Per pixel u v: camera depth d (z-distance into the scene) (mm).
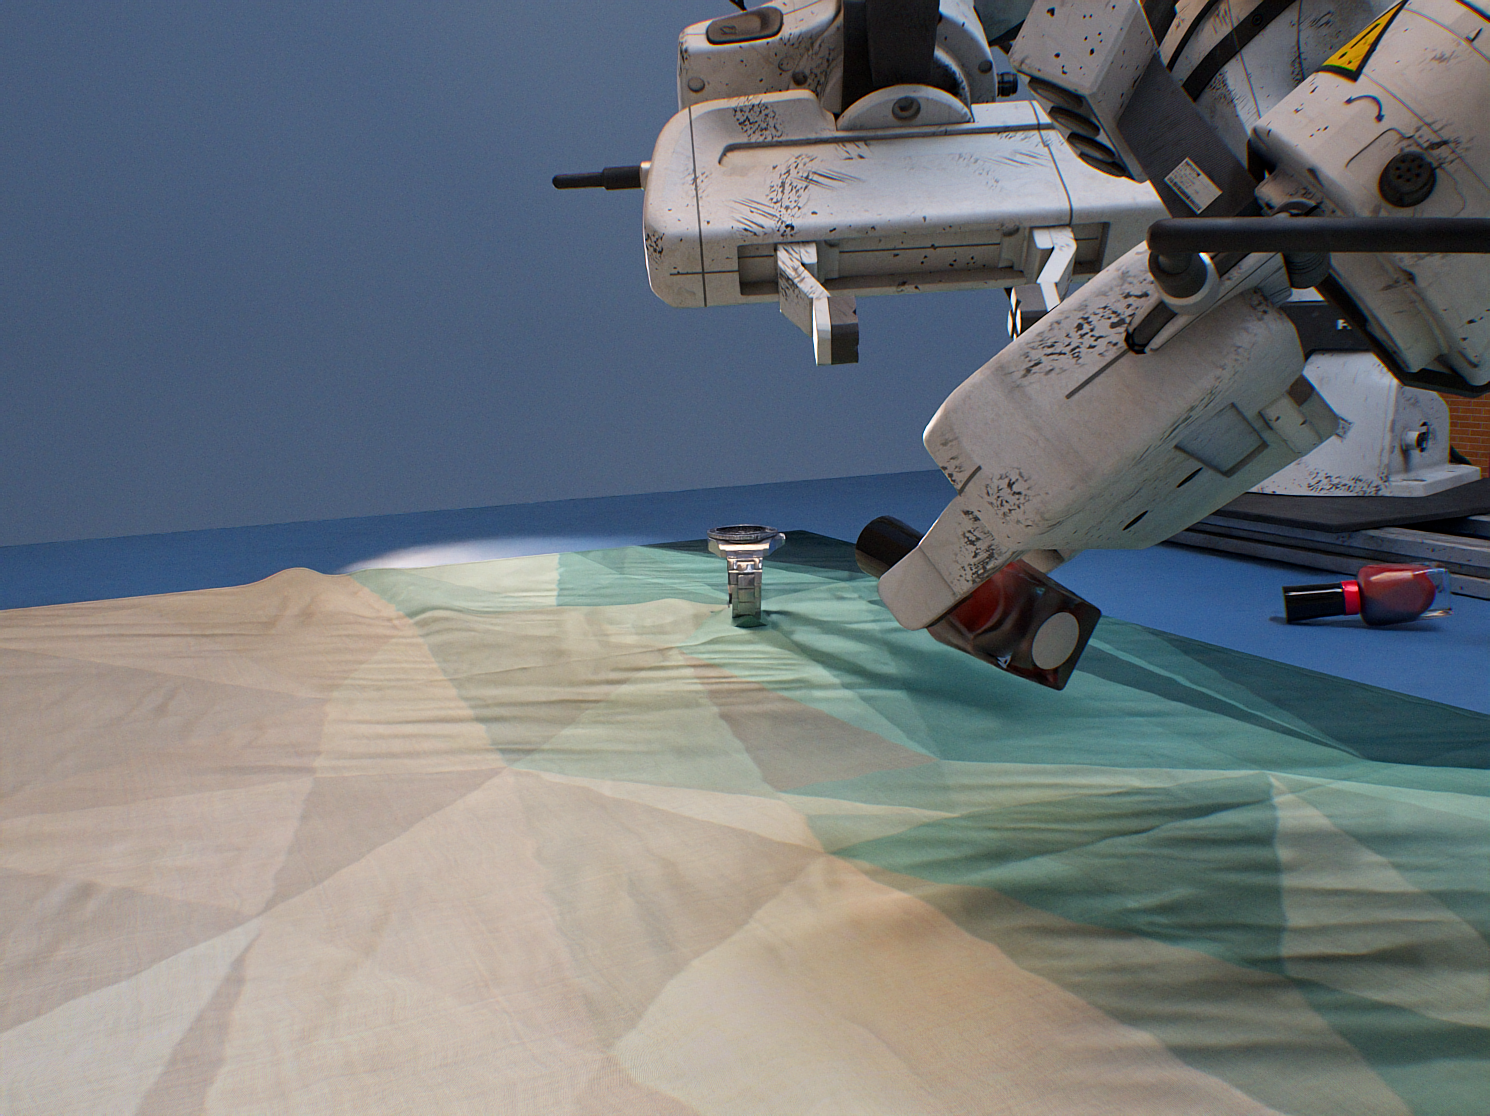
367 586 873
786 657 667
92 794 487
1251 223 211
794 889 391
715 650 684
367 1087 293
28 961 357
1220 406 280
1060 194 466
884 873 401
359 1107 286
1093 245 482
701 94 530
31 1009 331
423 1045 310
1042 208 463
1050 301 443
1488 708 557
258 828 450
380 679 641
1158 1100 282
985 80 531
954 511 337
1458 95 288
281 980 343
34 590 898
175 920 380
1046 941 355
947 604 348
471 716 576
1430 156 290
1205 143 339
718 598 816
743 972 337
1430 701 566
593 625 749
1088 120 347
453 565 954
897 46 490
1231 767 489
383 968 348
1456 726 531
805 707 578
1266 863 402
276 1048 310
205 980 344
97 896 397
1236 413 322
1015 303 447
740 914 376
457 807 466
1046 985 332
